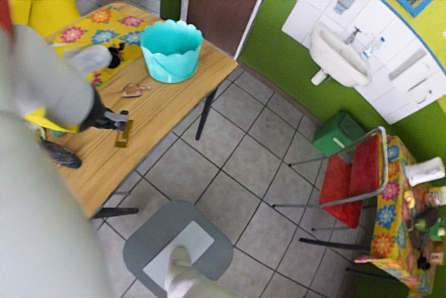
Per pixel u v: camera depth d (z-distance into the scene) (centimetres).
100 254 6.0
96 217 44.2
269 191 122.9
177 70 46.0
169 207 76.9
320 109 147.4
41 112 10.2
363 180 59.6
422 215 52.9
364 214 134.0
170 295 22.3
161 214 74.7
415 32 54.7
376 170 54.5
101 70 47.0
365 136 70.8
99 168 36.4
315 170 140.3
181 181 112.1
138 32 57.8
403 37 62.3
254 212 114.0
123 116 23.0
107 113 21.8
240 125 140.7
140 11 65.1
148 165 111.1
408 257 44.2
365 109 115.4
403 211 53.9
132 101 45.5
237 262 97.5
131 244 65.7
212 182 116.5
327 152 144.9
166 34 49.8
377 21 67.8
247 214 112.4
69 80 12.3
